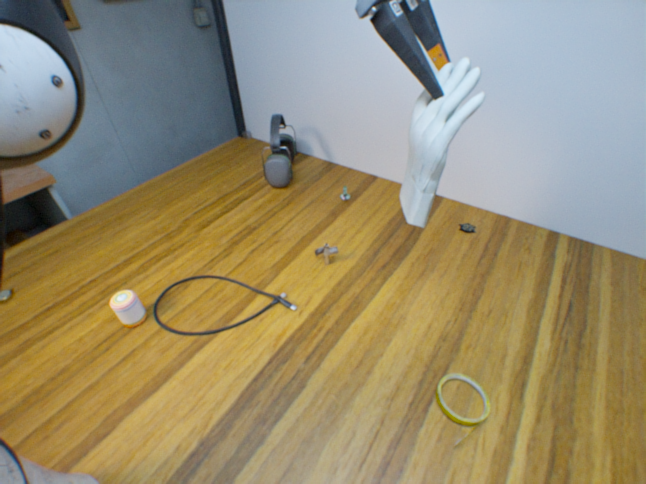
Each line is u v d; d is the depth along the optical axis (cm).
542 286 80.4
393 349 68.3
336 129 119.1
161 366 66.2
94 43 146.3
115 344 70.0
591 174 83.3
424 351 67.9
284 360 66.8
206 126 208.5
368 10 42.7
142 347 69.4
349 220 100.9
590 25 68.8
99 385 63.4
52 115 19.1
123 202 109.7
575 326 71.9
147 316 75.3
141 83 168.1
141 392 62.3
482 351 67.7
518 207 98.1
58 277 84.7
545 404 59.8
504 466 52.7
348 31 97.4
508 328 71.7
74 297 79.7
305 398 61.1
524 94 81.8
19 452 55.1
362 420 58.1
